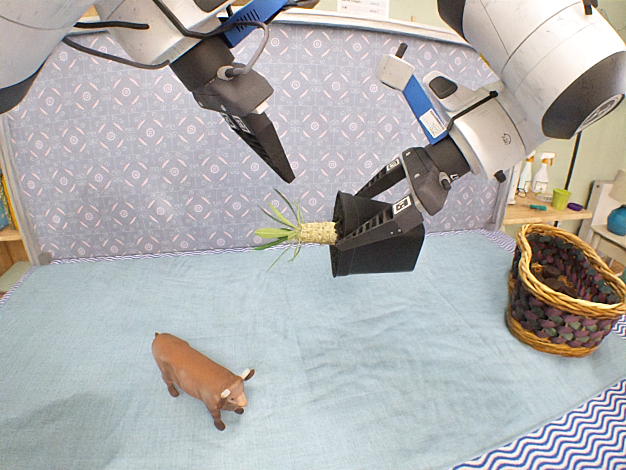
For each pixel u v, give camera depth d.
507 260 0.834
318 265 0.798
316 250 0.869
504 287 0.711
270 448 0.366
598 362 0.467
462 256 0.854
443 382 0.466
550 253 0.720
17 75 0.142
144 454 0.336
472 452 0.351
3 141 0.579
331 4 1.195
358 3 1.212
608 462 0.297
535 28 0.173
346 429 0.396
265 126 0.264
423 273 0.772
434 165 0.305
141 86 0.648
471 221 1.013
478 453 0.348
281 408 0.425
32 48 0.130
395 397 0.444
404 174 0.391
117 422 0.372
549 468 0.311
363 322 0.606
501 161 0.282
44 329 0.515
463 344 0.544
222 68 0.218
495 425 0.385
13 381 0.392
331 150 0.814
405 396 0.445
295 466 0.344
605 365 0.457
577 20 0.156
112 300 0.623
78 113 0.632
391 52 0.738
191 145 0.731
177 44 0.205
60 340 0.496
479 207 0.998
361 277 0.753
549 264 0.723
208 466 0.335
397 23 0.683
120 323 0.561
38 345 0.475
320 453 0.362
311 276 0.752
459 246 0.910
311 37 0.687
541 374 0.461
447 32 0.713
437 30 0.707
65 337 0.506
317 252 0.859
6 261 1.215
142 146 0.703
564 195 1.236
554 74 0.175
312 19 0.645
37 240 0.719
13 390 0.377
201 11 0.183
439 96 0.308
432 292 0.698
